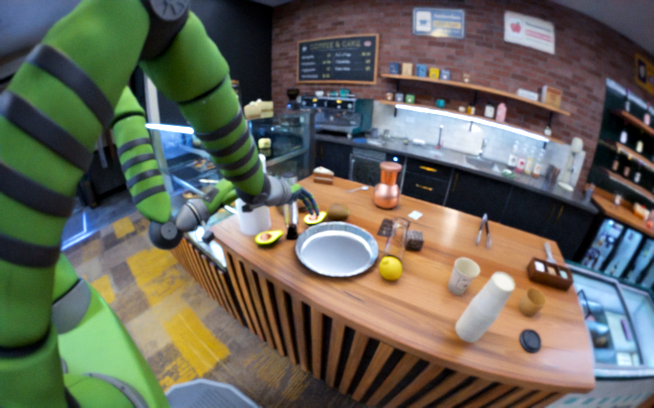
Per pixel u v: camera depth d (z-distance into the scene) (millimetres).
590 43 858
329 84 2970
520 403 315
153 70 165
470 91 2027
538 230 1534
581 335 291
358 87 2766
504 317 450
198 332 1212
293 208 736
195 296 1489
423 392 549
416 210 1011
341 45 2605
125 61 99
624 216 884
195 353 1065
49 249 66
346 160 2518
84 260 1508
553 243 719
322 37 2724
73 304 235
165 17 111
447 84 2043
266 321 947
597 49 820
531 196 1507
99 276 1399
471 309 407
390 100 2440
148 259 1762
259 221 791
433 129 2431
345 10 2380
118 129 308
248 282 890
